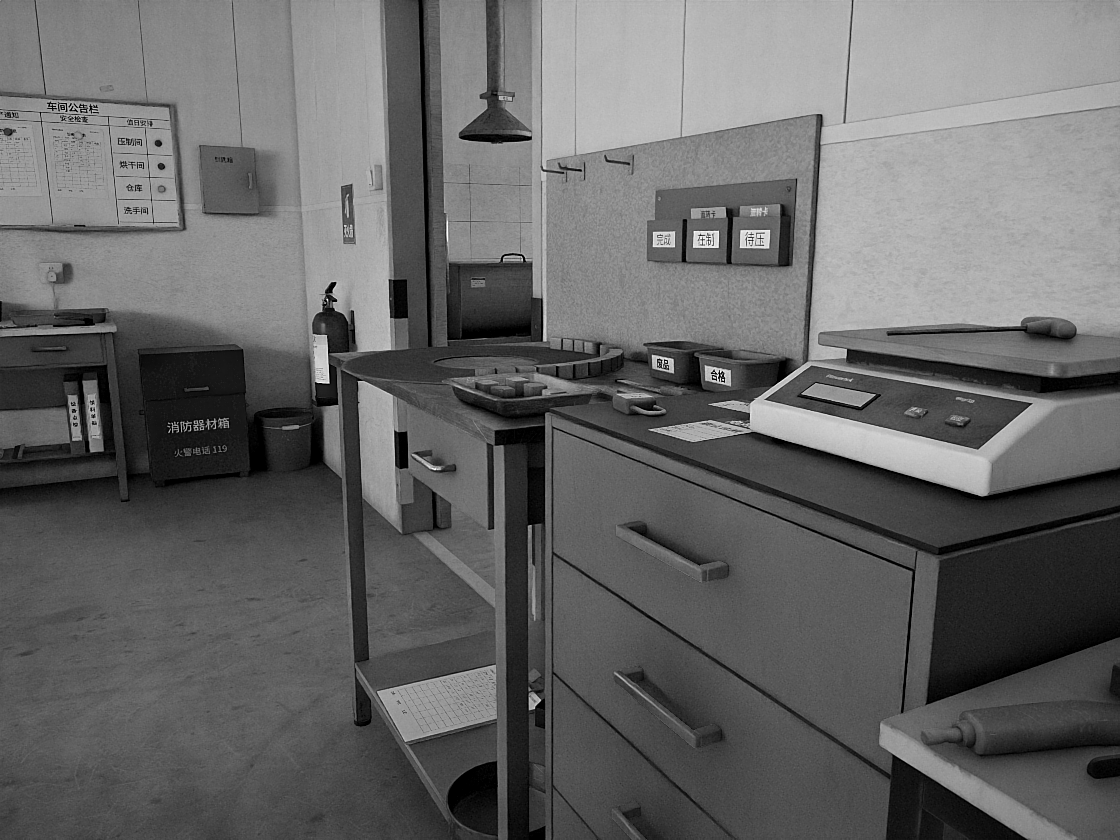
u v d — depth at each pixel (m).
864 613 0.632
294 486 3.972
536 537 2.177
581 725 1.045
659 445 0.857
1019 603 0.621
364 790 1.779
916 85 1.140
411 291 3.170
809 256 1.320
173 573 2.933
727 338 1.503
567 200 1.950
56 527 3.400
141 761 1.877
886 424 0.744
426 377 1.522
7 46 3.664
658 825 0.910
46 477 4.009
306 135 4.099
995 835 0.493
